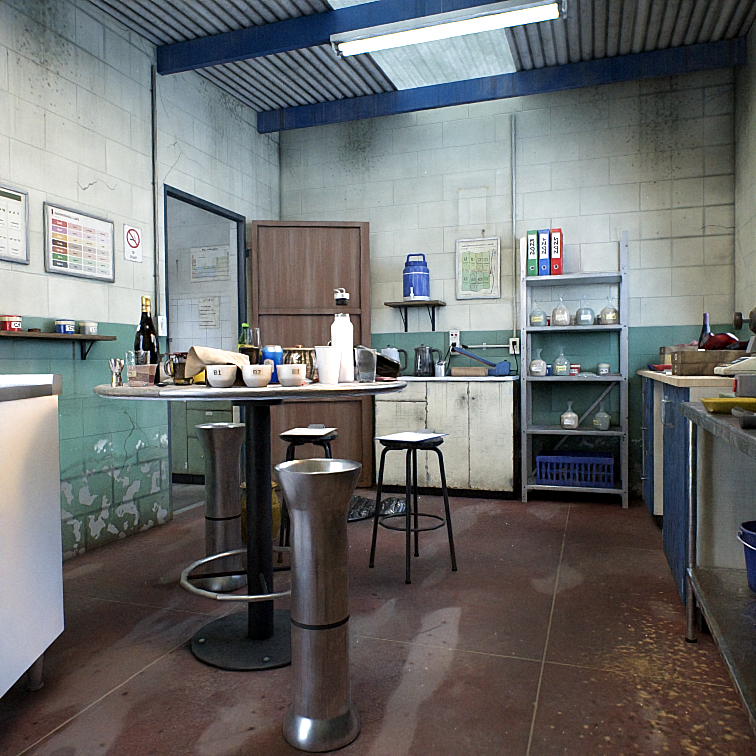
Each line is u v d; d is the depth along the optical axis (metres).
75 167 3.172
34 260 2.938
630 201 4.368
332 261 4.778
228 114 4.510
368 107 4.598
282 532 3.048
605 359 4.450
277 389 1.690
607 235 4.423
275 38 3.505
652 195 4.321
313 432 3.105
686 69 3.910
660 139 4.295
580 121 4.461
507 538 3.418
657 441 3.522
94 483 3.291
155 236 3.737
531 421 4.608
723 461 2.168
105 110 3.368
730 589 1.911
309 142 5.149
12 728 1.662
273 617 2.202
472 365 4.760
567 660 2.015
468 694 1.816
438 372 4.478
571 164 4.489
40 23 2.967
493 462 4.339
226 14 3.438
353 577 2.823
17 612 1.639
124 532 3.500
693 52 3.895
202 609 2.470
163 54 3.749
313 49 3.850
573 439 4.535
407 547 2.743
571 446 4.541
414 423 4.516
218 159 4.389
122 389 1.759
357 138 5.012
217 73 4.176
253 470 2.146
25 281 2.891
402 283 4.923
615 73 4.045
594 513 3.953
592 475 4.196
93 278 3.267
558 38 3.785
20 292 2.866
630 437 4.409
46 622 1.816
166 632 2.259
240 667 1.968
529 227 4.596
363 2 3.338
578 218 4.484
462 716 1.703
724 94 4.161
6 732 1.644
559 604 2.481
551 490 4.594
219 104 4.401
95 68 3.299
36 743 1.595
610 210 4.412
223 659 2.022
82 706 1.769
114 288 3.433
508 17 3.074
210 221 5.482
